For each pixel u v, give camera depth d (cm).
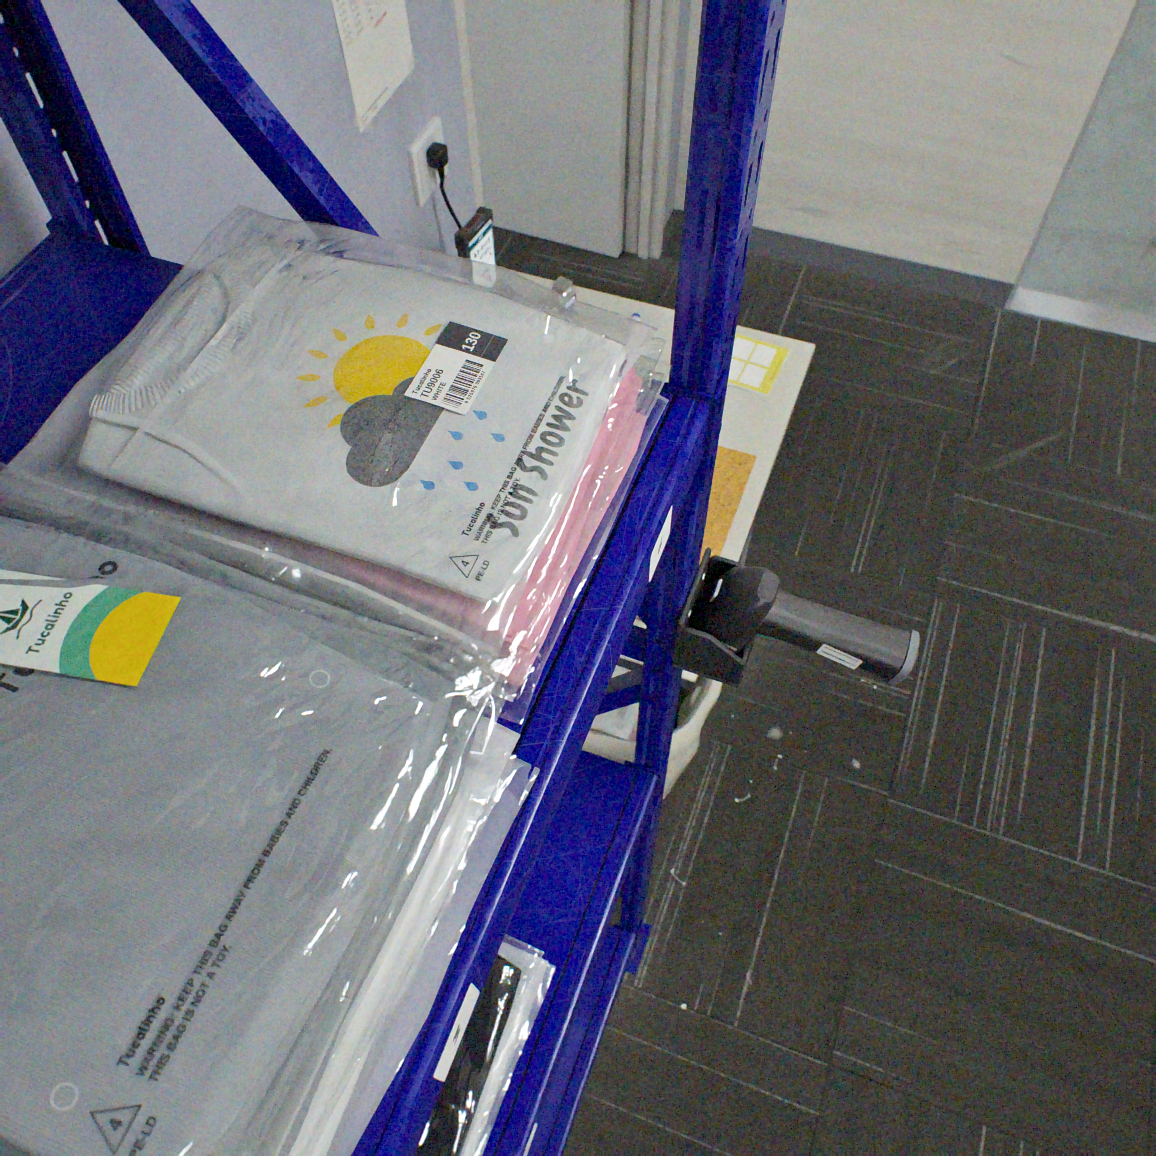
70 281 69.9
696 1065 167.9
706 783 196.3
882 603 219.5
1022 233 255.1
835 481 239.3
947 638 214.3
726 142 49.1
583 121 255.9
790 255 284.6
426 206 141.8
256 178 104.0
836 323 270.5
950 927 180.2
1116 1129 161.9
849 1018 171.8
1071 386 256.3
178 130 91.4
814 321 271.1
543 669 52.0
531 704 50.9
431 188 139.8
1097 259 284.4
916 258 271.3
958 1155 160.1
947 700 206.0
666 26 233.4
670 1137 161.9
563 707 50.9
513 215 288.6
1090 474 239.7
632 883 144.4
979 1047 169.0
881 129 247.4
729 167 50.0
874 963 176.8
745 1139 161.7
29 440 61.5
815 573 224.2
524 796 48.2
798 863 187.1
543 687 51.6
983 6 218.3
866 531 230.7
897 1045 169.3
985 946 178.3
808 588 222.0
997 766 197.6
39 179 69.9
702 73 46.7
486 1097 90.0
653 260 286.3
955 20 222.4
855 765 198.0
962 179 249.8
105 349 66.0
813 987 174.7
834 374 259.6
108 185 74.7
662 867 186.9
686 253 55.0
